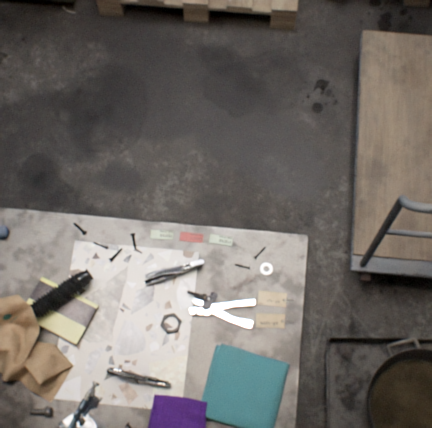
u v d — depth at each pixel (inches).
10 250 79.94
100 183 120.13
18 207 118.89
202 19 128.54
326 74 126.24
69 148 122.12
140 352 76.34
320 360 110.92
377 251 108.56
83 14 130.29
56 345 76.66
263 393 74.42
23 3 131.10
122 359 76.12
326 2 130.81
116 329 77.11
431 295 113.98
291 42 128.26
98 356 76.22
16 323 76.59
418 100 116.34
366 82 117.38
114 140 122.54
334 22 129.50
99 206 118.88
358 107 116.57
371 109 115.87
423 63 118.43
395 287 114.42
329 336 109.72
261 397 74.34
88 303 77.25
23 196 119.48
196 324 77.30
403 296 113.96
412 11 130.14
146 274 76.10
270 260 79.46
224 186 119.87
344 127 123.08
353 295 114.06
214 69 126.65
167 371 75.71
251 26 129.31
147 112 124.13
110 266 79.27
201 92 125.27
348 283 114.67
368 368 110.35
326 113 123.91
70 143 122.41
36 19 130.03
